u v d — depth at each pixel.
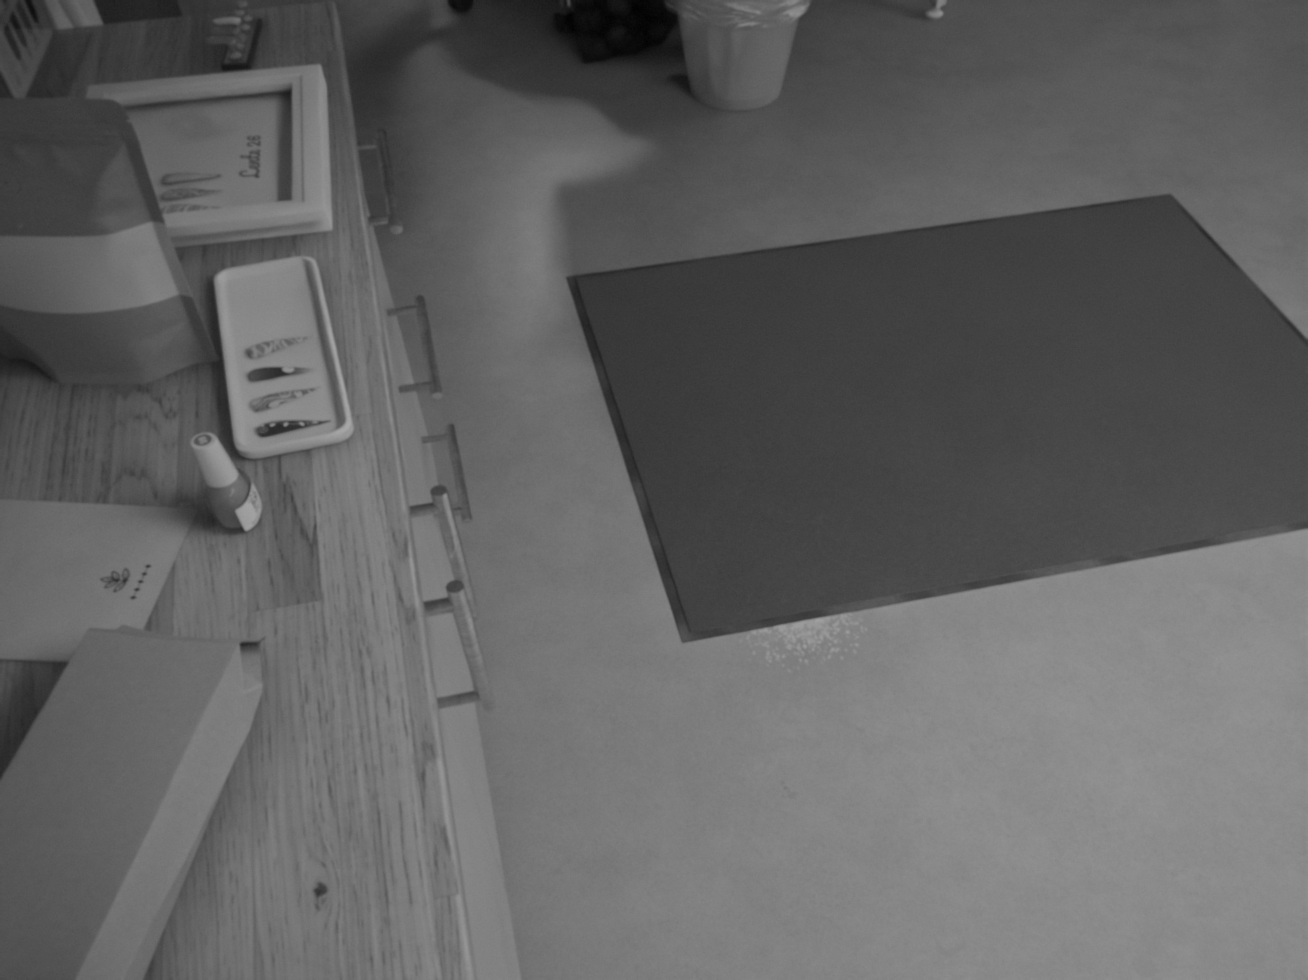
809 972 1.384
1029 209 2.402
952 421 1.987
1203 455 1.931
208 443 0.705
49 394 0.845
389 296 1.522
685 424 1.986
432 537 1.363
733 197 2.436
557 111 2.664
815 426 1.981
